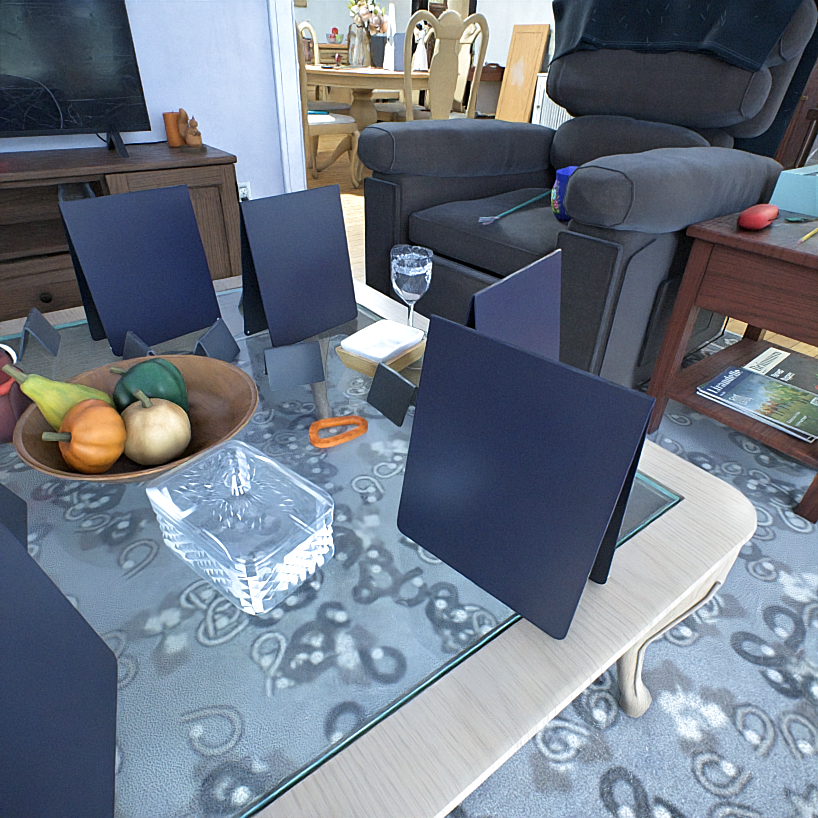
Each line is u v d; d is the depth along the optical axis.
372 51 4.406
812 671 0.936
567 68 1.814
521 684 0.445
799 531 1.216
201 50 2.048
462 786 0.384
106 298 0.854
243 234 0.846
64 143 1.928
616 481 0.405
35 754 0.303
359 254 2.799
